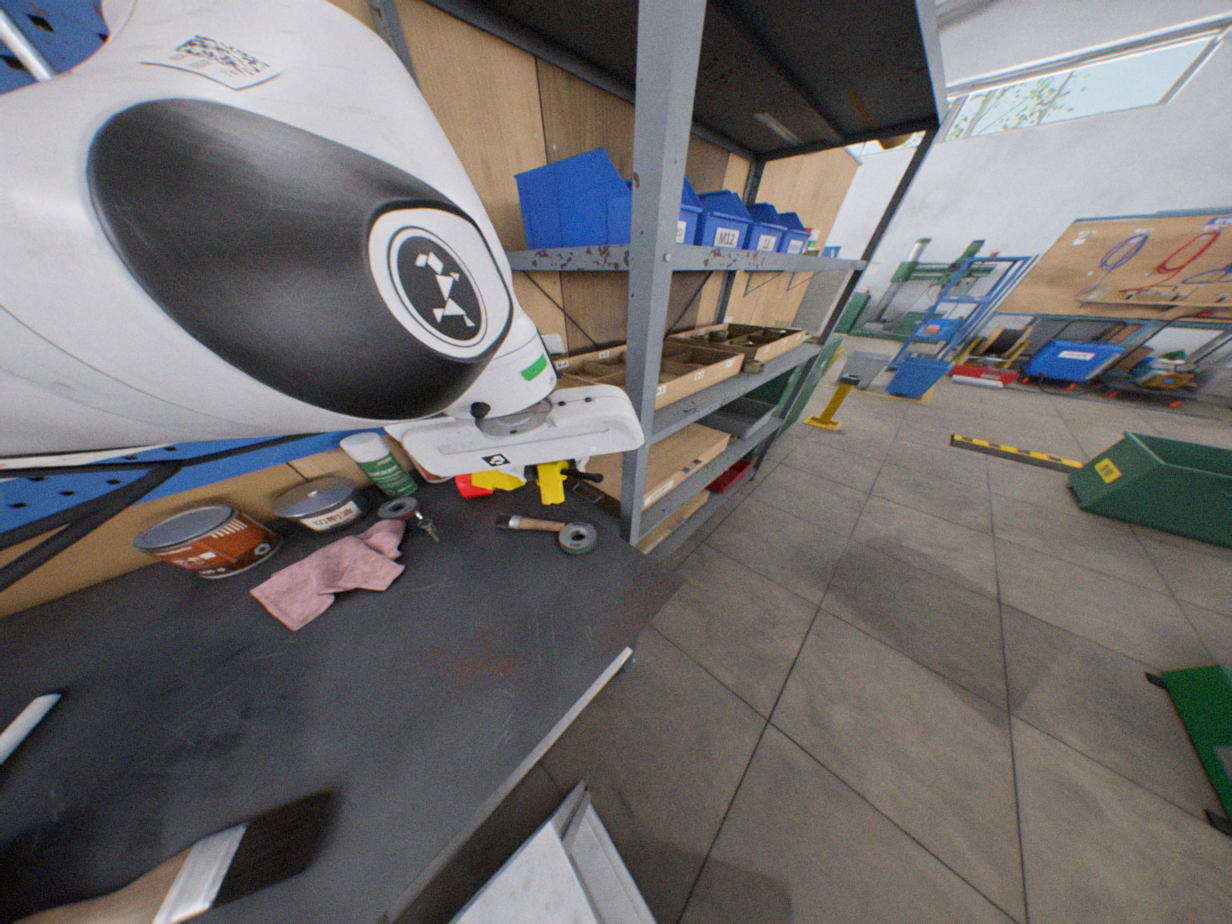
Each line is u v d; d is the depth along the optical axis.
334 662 0.396
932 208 4.806
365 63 0.087
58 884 0.253
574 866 0.348
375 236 0.064
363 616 0.449
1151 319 3.072
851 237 5.567
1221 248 2.665
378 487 0.715
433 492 0.699
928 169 4.631
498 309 0.113
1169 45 3.211
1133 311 3.091
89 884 0.253
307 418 0.074
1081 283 3.193
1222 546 1.398
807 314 2.241
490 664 0.394
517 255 0.474
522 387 0.184
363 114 0.086
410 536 0.583
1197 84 3.248
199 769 0.311
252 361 0.057
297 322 0.058
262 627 0.435
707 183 0.964
